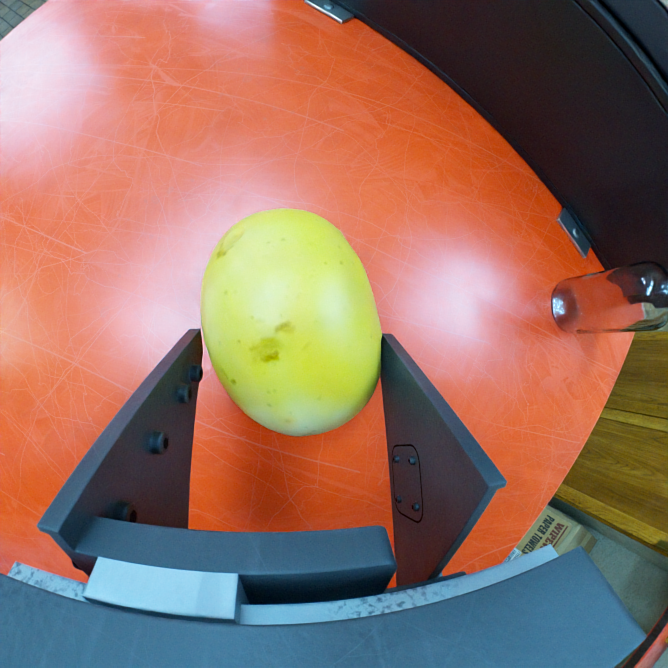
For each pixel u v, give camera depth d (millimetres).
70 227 124
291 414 86
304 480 140
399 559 77
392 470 91
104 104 127
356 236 148
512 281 162
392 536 146
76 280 124
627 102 86
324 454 142
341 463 143
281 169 143
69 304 124
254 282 77
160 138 133
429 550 60
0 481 110
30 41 113
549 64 103
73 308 124
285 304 77
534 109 132
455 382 154
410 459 75
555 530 850
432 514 61
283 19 145
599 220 154
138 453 53
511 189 165
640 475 669
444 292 154
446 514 55
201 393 134
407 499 77
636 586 543
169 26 133
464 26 116
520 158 168
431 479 64
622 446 805
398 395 90
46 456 118
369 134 151
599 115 104
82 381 124
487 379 157
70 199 124
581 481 873
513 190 165
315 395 83
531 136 149
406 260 151
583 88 100
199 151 136
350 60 151
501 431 158
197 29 136
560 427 167
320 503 141
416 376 79
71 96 122
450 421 61
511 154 167
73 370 123
